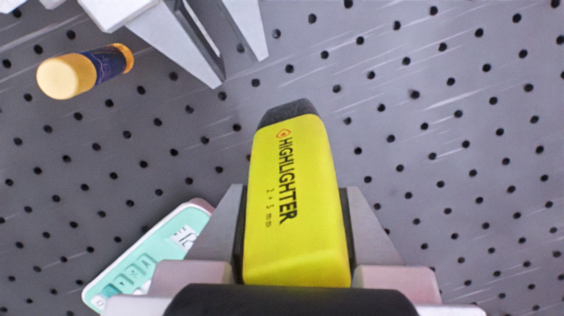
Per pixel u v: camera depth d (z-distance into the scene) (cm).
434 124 28.9
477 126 29.0
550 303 34.9
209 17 26.1
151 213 31.3
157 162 29.7
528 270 33.6
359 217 11.3
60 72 19.1
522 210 31.5
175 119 28.6
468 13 26.2
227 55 27.0
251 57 12.4
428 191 30.9
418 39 26.8
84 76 19.9
